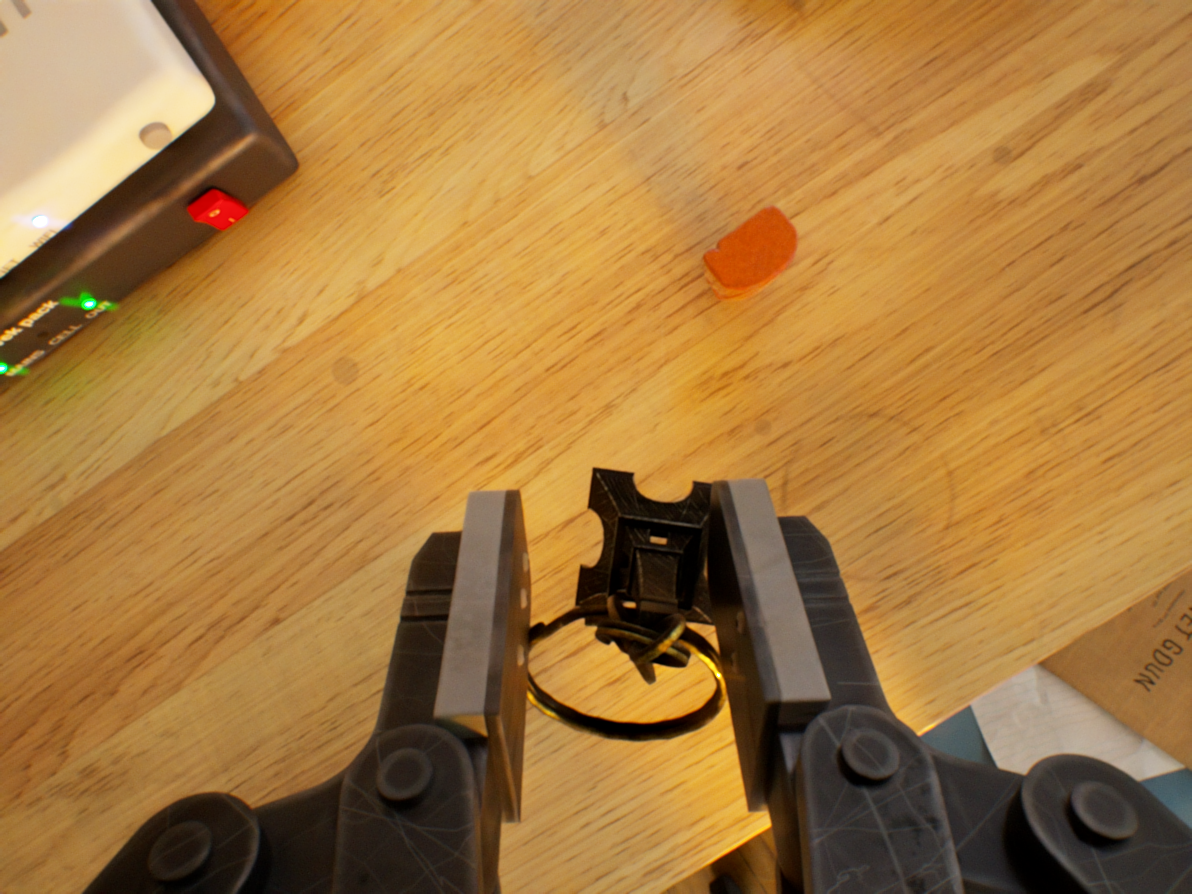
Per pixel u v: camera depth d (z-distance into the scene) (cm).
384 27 38.3
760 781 8.9
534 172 37.6
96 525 39.6
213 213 35.5
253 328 38.9
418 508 38.0
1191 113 34.8
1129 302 35.0
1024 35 35.5
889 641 35.9
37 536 39.9
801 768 7.3
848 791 7.1
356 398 38.3
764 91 36.5
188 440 39.2
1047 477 35.3
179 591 39.2
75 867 39.6
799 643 8.5
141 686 39.3
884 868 6.6
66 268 34.6
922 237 35.8
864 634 36.0
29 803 39.9
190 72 31.4
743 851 110.3
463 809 7.1
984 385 35.5
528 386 37.5
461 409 37.8
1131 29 35.0
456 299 37.9
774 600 9.0
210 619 39.0
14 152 31.0
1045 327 35.3
